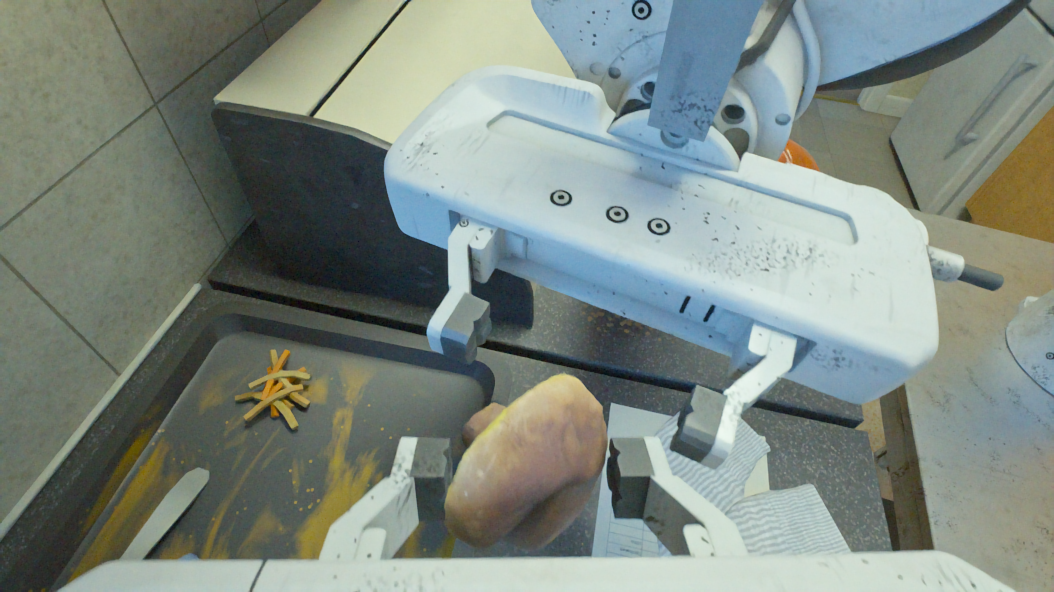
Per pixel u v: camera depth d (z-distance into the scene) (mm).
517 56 518
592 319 492
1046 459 542
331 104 378
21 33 299
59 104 328
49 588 321
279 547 348
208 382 420
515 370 451
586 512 380
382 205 399
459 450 399
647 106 233
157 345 442
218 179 484
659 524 146
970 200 1874
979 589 107
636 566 112
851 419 446
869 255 179
